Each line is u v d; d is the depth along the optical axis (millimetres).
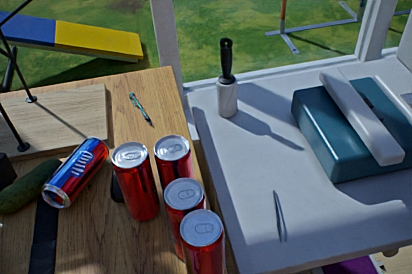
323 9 3024
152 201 646
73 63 2668
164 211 690
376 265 1304
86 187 737
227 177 866
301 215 787
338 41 2696
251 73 1377
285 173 866
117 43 2601
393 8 1243
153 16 1091
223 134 962
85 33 2571
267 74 1368
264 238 755
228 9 3101
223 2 3189
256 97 1056
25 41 2329
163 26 1118
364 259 1329
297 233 759
